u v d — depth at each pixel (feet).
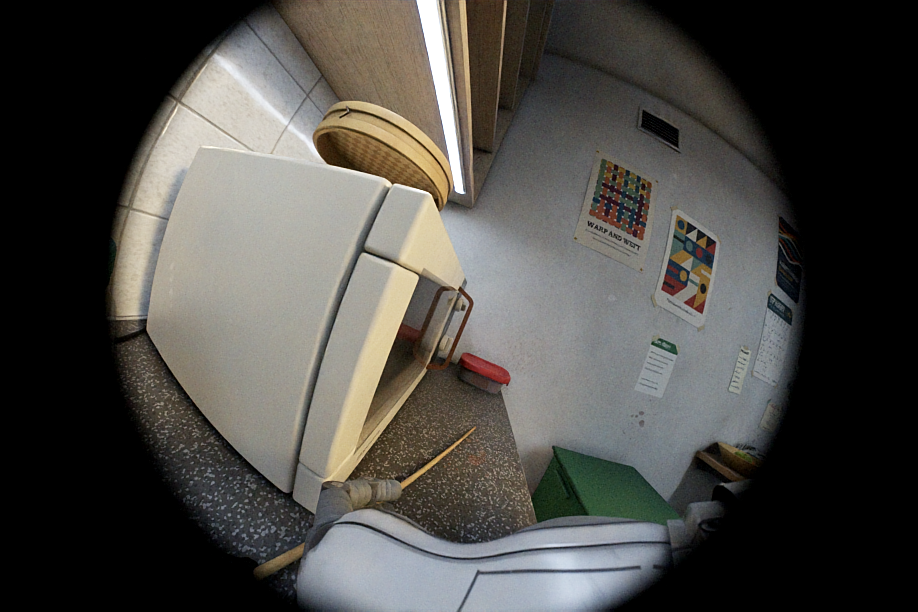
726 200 1.817
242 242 0.375
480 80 1.270
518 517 0.557
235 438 0.357
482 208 2.156
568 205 2.064
